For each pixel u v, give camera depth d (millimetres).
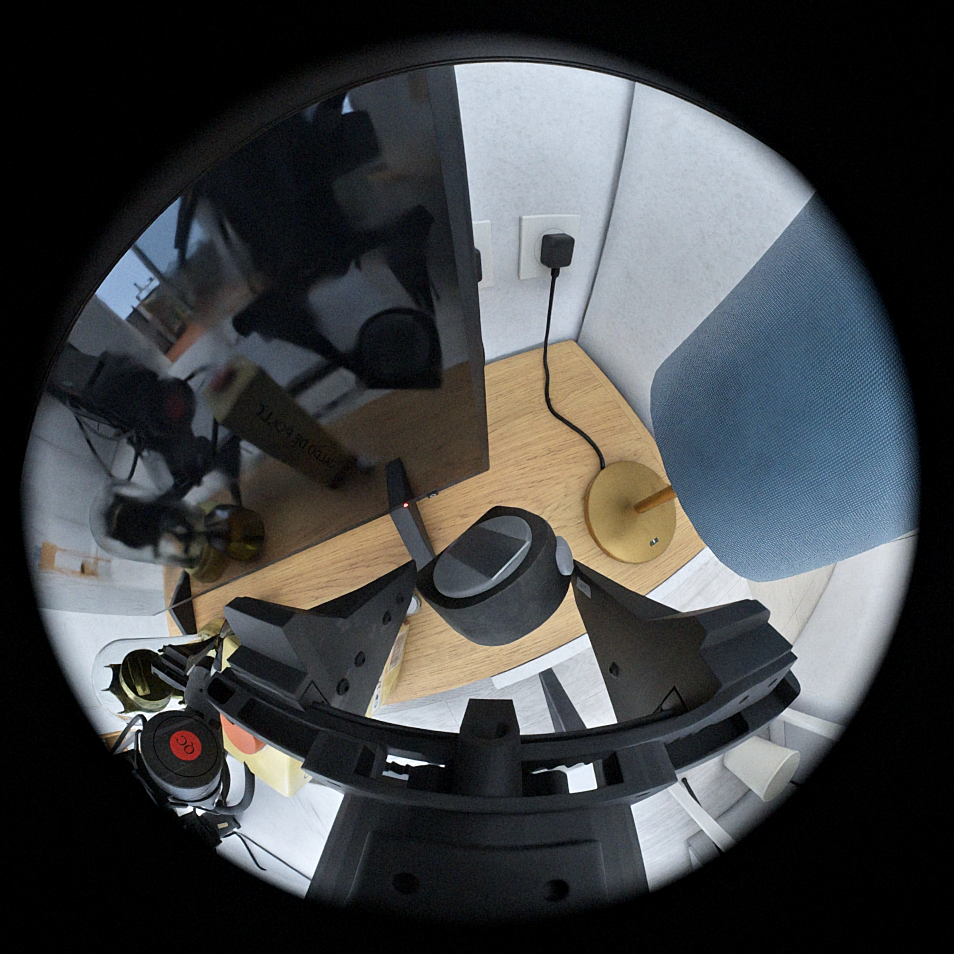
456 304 82
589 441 304
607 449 303
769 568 64
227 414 73
